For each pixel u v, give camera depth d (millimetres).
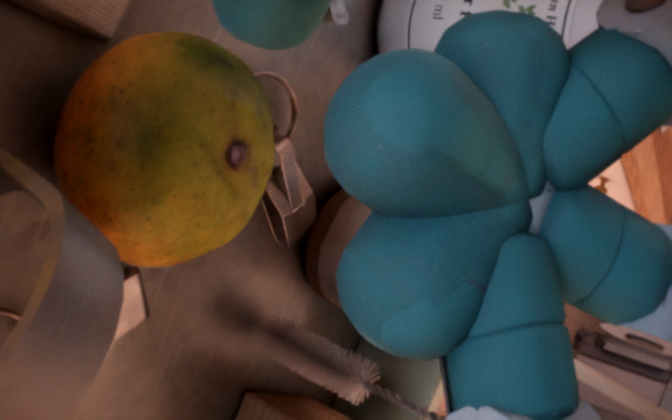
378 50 314
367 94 64
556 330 67
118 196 162
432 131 61
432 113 61
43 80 185
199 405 282
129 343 241
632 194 1071
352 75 69
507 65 70
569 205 75
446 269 66
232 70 180
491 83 71
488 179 67
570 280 77
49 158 195
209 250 195
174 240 175
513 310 67
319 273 306
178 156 164
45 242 201
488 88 71
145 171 161
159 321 251
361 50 309
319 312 338
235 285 282
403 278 66
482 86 71
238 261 280
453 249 67
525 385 64
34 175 98
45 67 184
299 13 90
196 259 259
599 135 72
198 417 283
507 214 71
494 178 68
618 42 71
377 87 64
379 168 64
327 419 308
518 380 64
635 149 873
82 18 177
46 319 75
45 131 191
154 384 257
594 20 232
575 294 78
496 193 69
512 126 71
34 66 181
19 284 195
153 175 162
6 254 189
